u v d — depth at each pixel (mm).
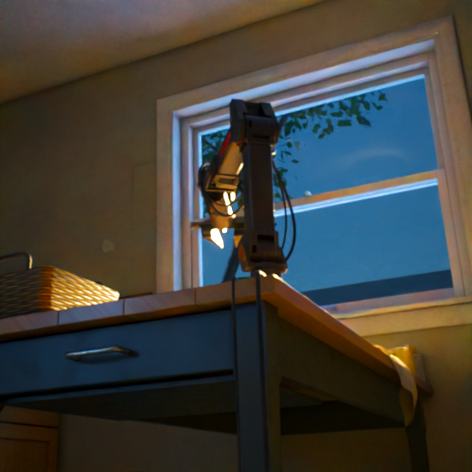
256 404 1075
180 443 2721
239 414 1082
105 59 3438
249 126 1421
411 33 2822
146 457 2766
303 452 2504
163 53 3392
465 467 2263
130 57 3429
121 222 3183
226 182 1647
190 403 1413
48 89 3665
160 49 3375
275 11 3134
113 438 2856
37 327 1262
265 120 1421
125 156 3294
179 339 1173
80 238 3259
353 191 2825
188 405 1444
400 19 2880
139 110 3345
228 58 3208
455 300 2405
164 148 3190
